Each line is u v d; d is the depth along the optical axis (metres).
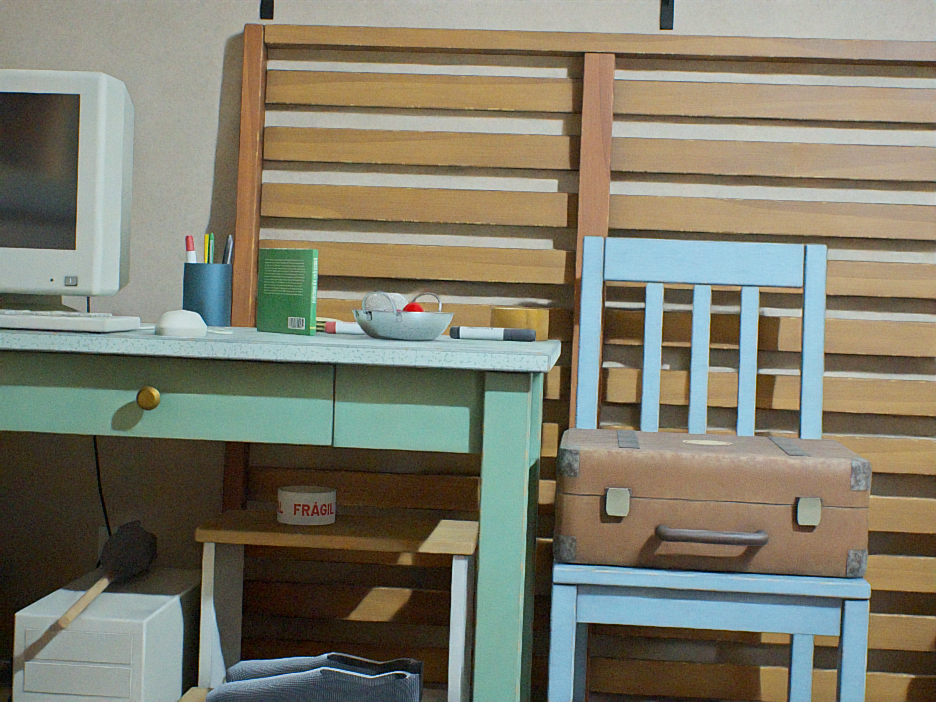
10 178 2.313
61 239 2.310
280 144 2.804
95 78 2.299
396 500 2.774
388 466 2.835
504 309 2.534
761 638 2.722
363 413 2.143
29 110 2.307
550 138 2.768
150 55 2.843
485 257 2.772
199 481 2.863
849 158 2.729
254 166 2.775
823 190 2.760
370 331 2.315
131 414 2.165
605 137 2.731
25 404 2.176
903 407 2.713
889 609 2.776
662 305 2.613
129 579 2.481
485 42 2.749
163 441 2.865
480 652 2.122
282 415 2.149
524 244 2.803
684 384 2.742
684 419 2.792
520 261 2.768
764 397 2.731
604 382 2.752
